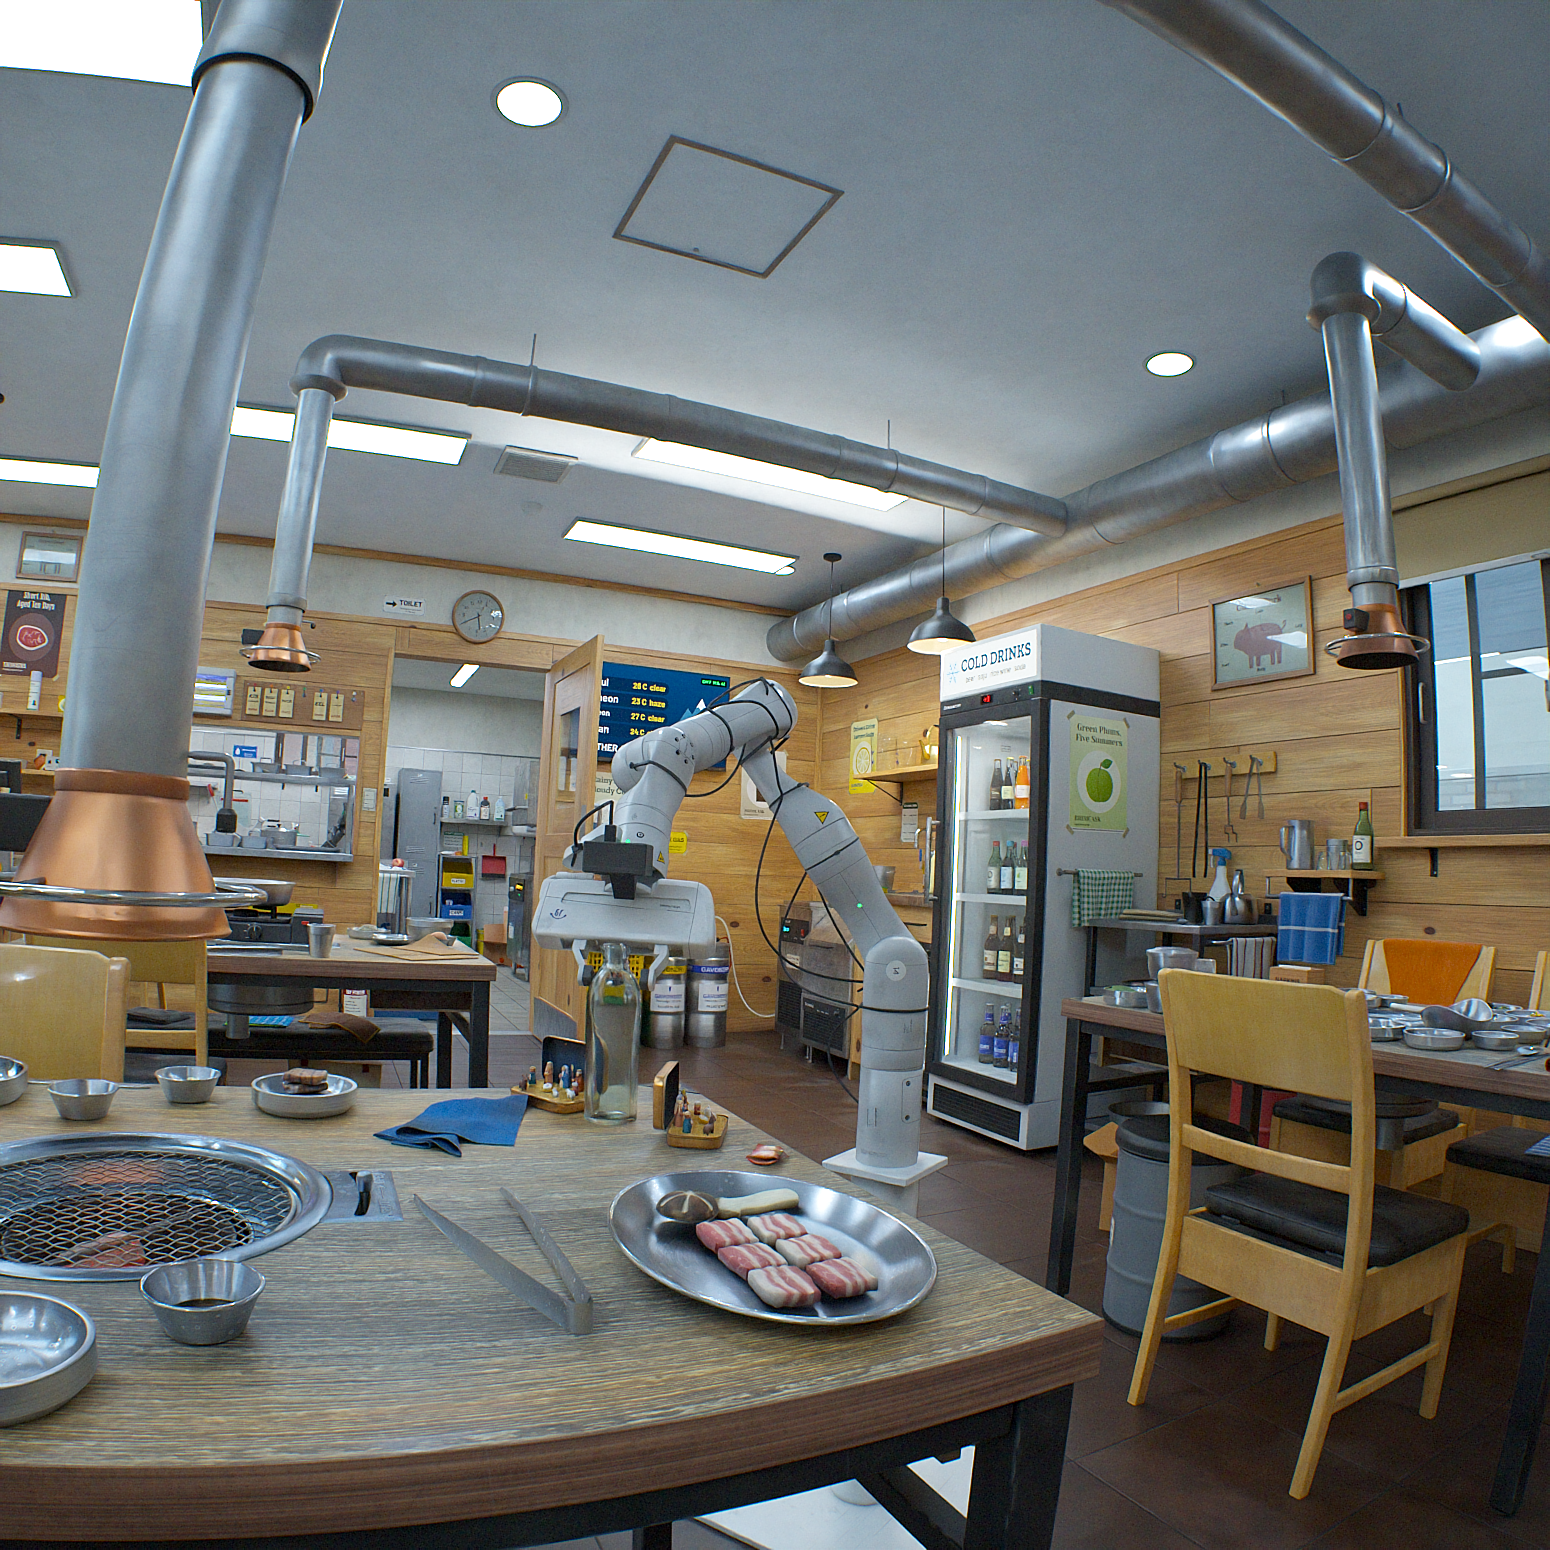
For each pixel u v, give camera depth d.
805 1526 1.273
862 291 2.602
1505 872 2.410
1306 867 2.938
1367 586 1.863
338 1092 0.985
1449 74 1.447
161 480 0.626
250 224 0.663
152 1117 0.835
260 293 2.556
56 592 4.404
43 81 1.562
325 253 2.383
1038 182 2.049
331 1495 0.363
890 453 3.358
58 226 2.089
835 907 1.471
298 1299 0.519
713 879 5.962
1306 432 2.678
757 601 6.042
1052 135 1.879
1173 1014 1.666
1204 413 3.126
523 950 7.764
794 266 2.495
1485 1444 1.322
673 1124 0.949
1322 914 2.781
